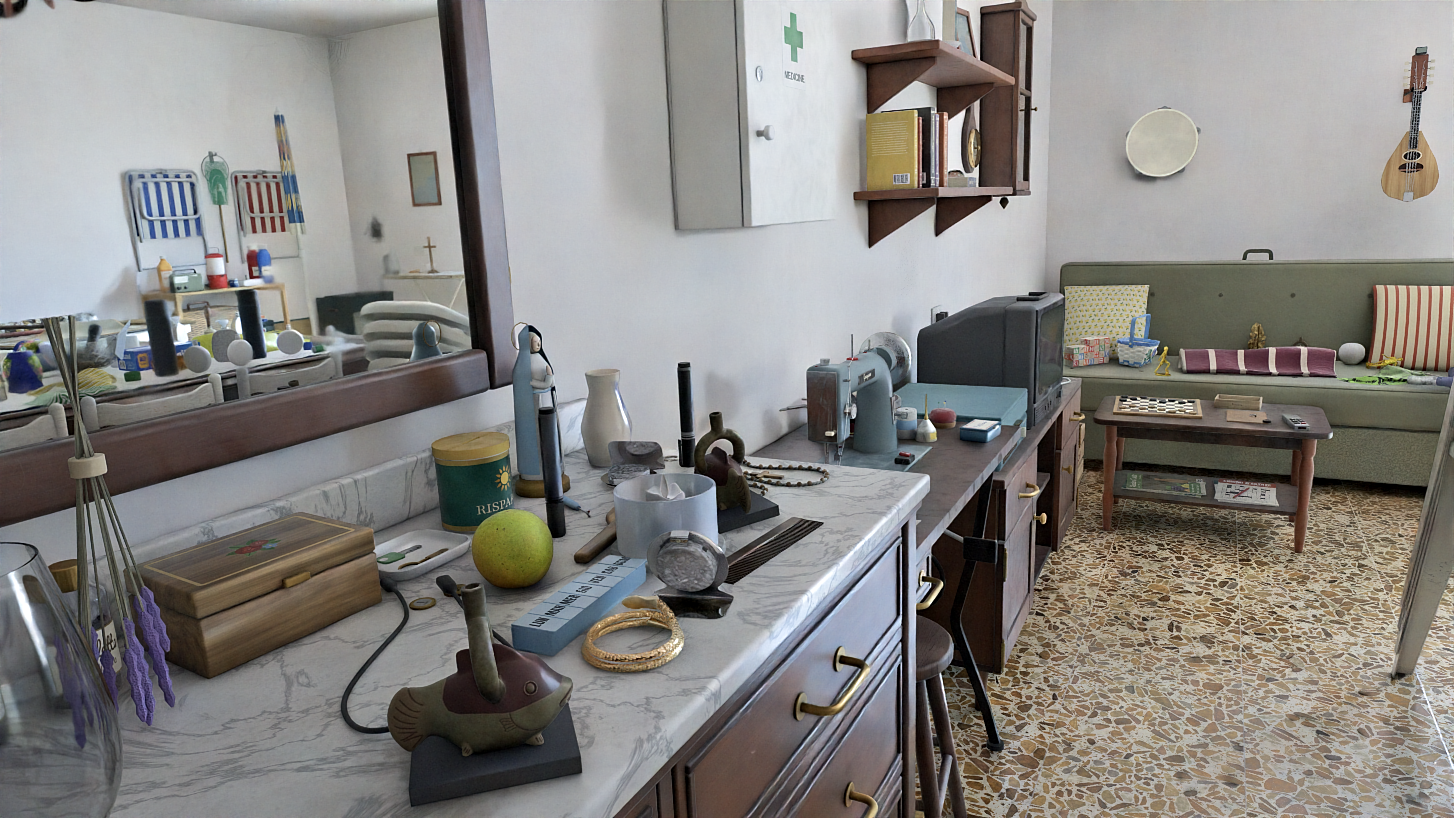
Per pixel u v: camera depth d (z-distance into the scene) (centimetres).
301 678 68.7
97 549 77.8
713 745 69.1
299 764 57.7
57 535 75.0
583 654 69.6
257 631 72.1
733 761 73.3
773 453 185.9
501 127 118.0
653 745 58.5
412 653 72.0
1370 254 422.2
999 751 210.0
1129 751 207.6
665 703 63.0
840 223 224.7
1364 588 284.6
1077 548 327.9
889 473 113.8
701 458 97.6
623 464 118.9
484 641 53.8
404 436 107.0
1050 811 188.6
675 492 90.1
